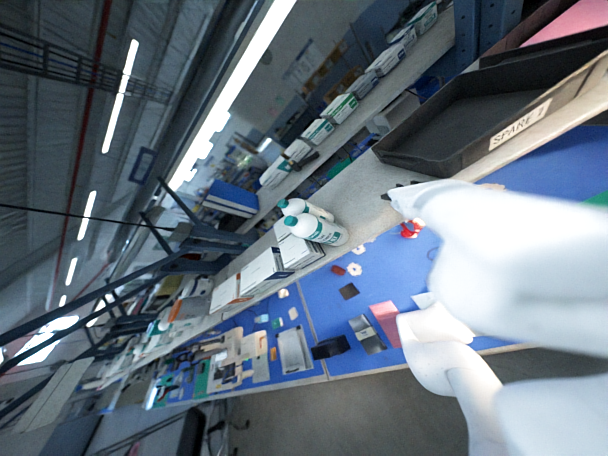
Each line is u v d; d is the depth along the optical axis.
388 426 1.036
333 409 1.273
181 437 1.596
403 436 0.976
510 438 0.114
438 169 0.301
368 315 0.742
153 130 6.066
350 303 0.825
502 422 0.121
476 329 0.114
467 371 0.280
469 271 0.106
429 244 0.712
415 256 0.727
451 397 0.926
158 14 3.238
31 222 3.574
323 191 0.618
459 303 0.117
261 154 9.415
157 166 5.483
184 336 0.864
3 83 1.959
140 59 3.539
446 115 0.389
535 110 0.239
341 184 0.561
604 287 0.072
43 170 3.124
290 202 0.405
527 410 0.119
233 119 10.836
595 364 0.712
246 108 4.170
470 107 0.356
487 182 0.677
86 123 2.106
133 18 2.754
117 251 8.132
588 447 0.097
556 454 0.099
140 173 2.372
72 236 4.092
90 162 4.175
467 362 0.293
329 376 0.731
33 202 3.303
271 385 0.909
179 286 1.319
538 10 0.288
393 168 0.435
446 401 0.931
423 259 0.700
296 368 0.815
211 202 0.731
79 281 7.940
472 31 0.413
